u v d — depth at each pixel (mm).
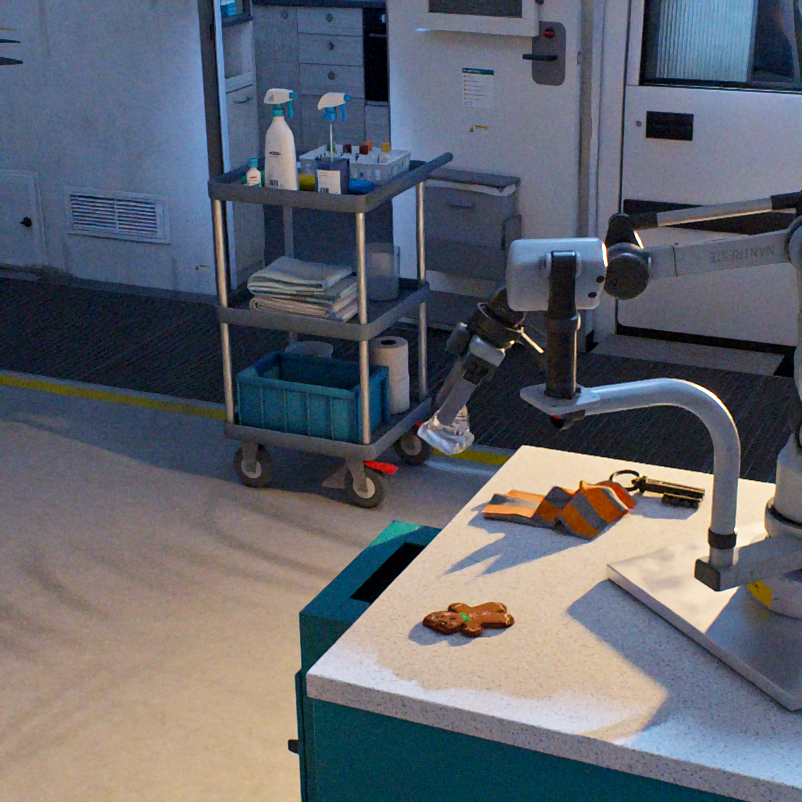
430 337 5433
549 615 1728
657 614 1725
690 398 1515
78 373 5162
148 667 3391
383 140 7294
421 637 1688
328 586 1948
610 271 1598
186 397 4924
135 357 5293
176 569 3822
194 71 5642
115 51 5754
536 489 2041
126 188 5947
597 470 2095
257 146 6020
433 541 1905
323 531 4004
